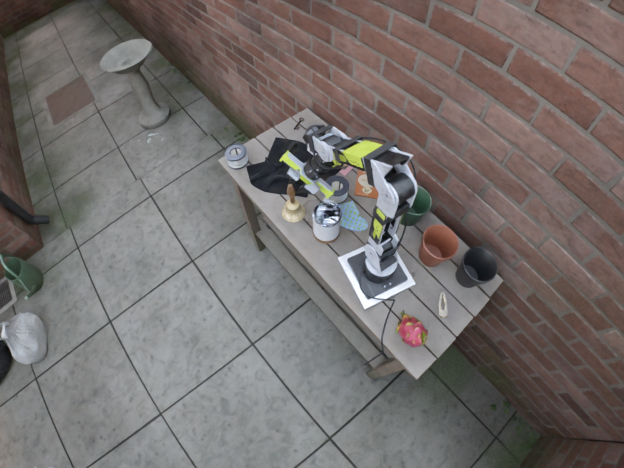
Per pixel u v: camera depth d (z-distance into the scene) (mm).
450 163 939
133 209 2024
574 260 742
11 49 3330
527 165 719
